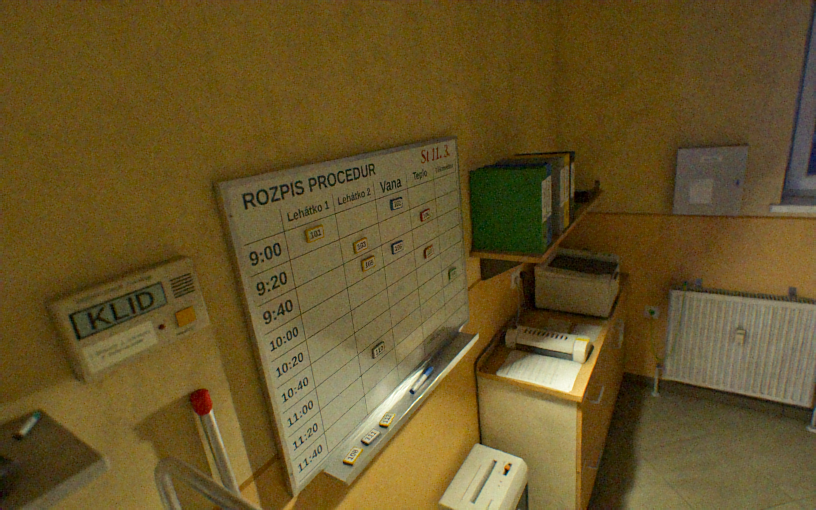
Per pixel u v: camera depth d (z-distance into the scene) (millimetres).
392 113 1222
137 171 672
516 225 1609
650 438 2422
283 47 888
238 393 861
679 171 2315
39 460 487
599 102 2495
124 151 655
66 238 602
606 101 2474
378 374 1227
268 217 863
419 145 1309
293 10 902
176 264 699
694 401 2670
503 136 1939
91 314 602
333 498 1134
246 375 873
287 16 890
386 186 1190
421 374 1406
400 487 1419
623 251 2675
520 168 1607
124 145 654
